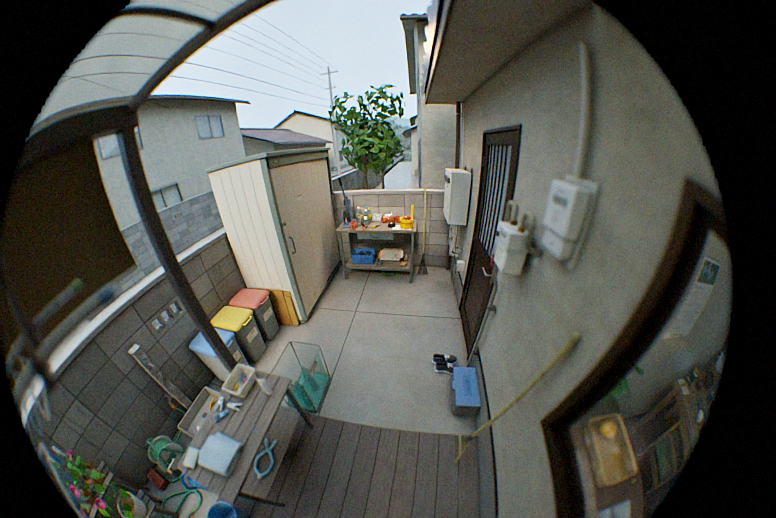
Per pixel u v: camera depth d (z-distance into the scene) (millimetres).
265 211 1896
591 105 384
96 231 548
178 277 941
